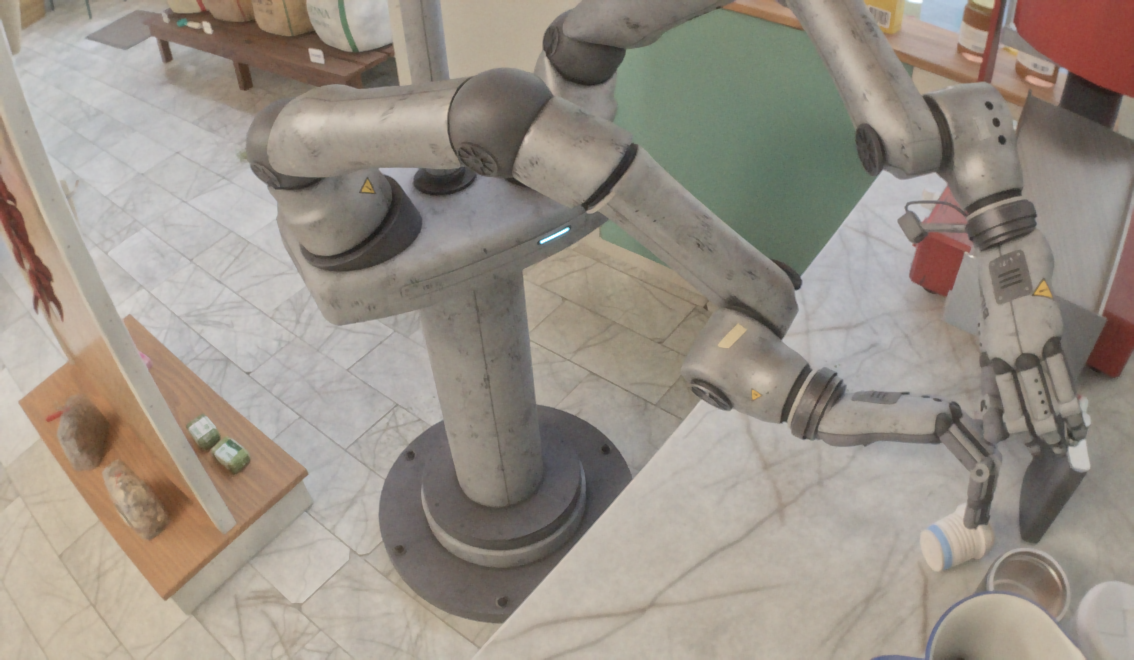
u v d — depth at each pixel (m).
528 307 2.151
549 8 1.839
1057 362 0.528
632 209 0.650
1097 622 0.472
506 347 1.254
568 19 1.009
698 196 1.913
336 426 1.876
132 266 2.393
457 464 1.490
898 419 0.605
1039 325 0.535
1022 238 0.566
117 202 2.696
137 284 2.321
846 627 0.620
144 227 2.554
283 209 0.952
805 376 0.661
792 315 0.703
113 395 1.590
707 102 1.728
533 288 2.206
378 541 1.641
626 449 1.797
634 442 1.810
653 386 1.930
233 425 1.726
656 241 0.681
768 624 0.630
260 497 1.580
